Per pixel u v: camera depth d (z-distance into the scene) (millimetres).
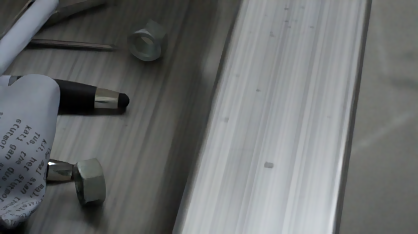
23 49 570
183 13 600
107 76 562
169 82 561
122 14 595
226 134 303
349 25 340
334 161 299
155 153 526
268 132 305
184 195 289
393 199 1502
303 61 326
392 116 1614
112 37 582
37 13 549
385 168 1541
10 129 485
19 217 466
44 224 492
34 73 559
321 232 282
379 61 1695
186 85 560
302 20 339
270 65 324
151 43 581
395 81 1667
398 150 1567
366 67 1683
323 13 343
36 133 487
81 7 589
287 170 296
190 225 279
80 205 501
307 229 282
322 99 316
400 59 1703
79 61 568
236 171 294
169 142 532
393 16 1774
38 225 492
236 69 321
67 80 558
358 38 337
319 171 296
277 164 297
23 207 473
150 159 523
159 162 522
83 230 491
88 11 594
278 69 323
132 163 521
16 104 492
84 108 545
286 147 301
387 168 1541
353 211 1480
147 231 491
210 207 284
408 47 1725
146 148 528
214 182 290
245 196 288
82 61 568
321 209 287
